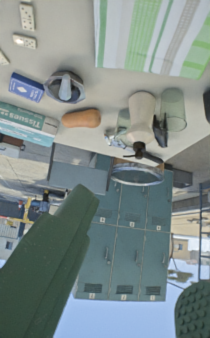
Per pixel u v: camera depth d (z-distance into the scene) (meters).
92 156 2.690
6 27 0.337
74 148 2.676
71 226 0.053
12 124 0.592
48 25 0.328
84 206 0.063
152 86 0.448
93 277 2.002
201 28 0.279
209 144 2.046
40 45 0.372
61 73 0.408
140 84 0.448
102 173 1.329
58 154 2.965
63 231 0.050
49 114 0.625
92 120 0.543
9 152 2.185
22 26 0.326
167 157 0.817
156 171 1.255
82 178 1.309
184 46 0.321
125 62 0.368
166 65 0.363
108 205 2.280
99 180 1.323
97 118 0.548
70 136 0.758
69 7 0.293
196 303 0.083
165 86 0.441
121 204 2.329
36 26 0.332
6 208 10.449
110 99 0.518
